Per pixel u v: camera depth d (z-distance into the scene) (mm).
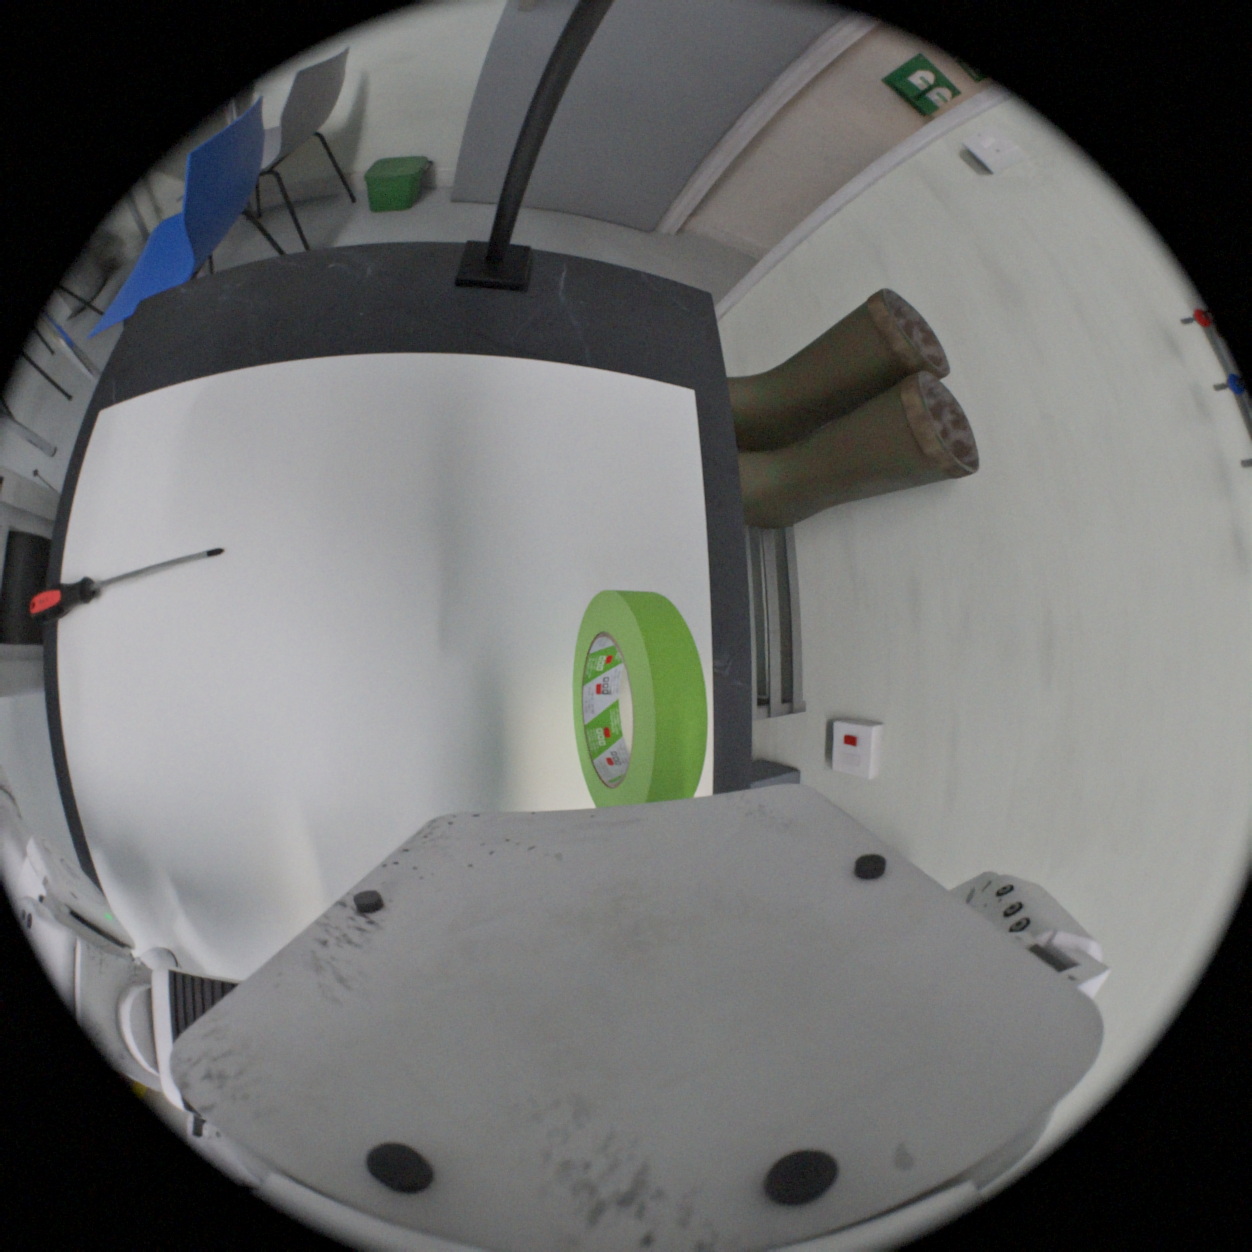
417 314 243
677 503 318
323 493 223
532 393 278
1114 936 155
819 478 503
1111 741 245
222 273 157
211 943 157
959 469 353
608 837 68
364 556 235
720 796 82
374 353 232
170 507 171
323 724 221
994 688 418
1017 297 261
